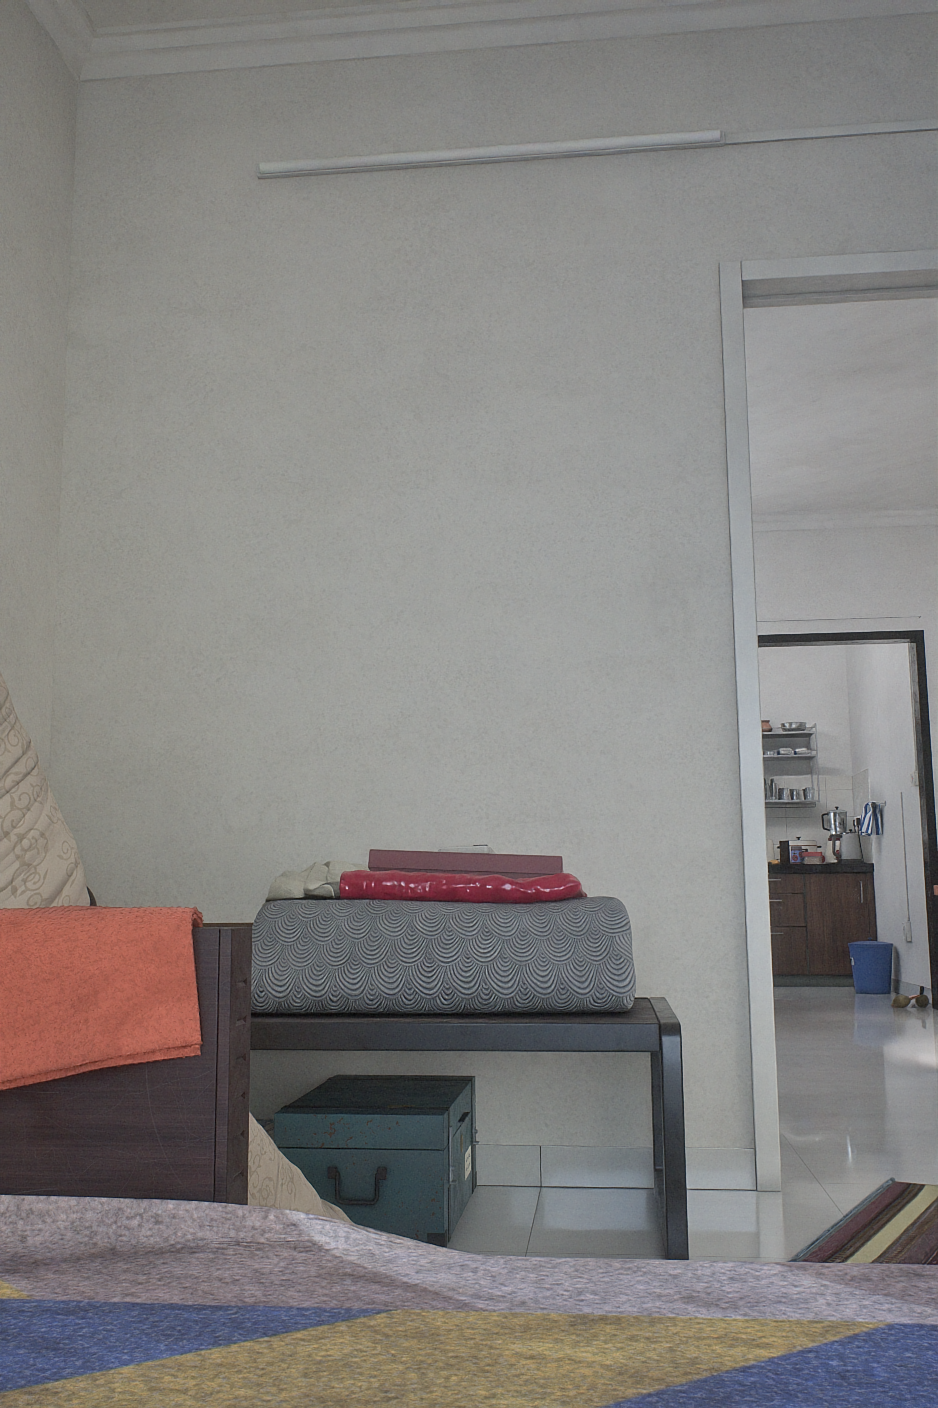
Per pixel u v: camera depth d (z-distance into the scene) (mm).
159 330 3170
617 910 2431
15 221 2923
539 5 3123
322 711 2977
